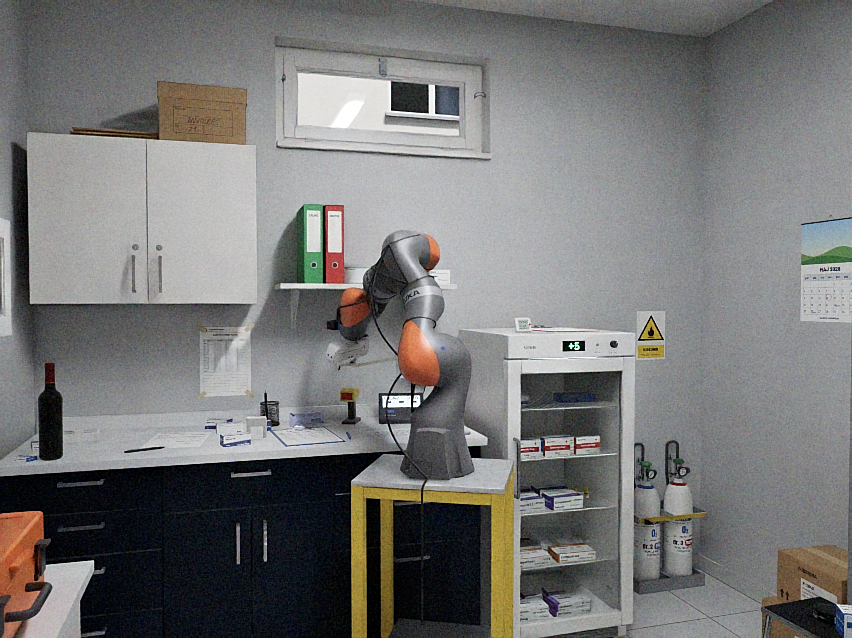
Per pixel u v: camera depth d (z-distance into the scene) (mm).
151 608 2397
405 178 3186
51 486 2297
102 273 2562
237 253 2695
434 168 3223
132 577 2376
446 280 3032
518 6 3229
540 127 3368
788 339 3102
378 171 3150
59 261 2521
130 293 2591
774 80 3166
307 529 2541
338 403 3128
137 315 2881
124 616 2373
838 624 2067
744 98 3347
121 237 2577
